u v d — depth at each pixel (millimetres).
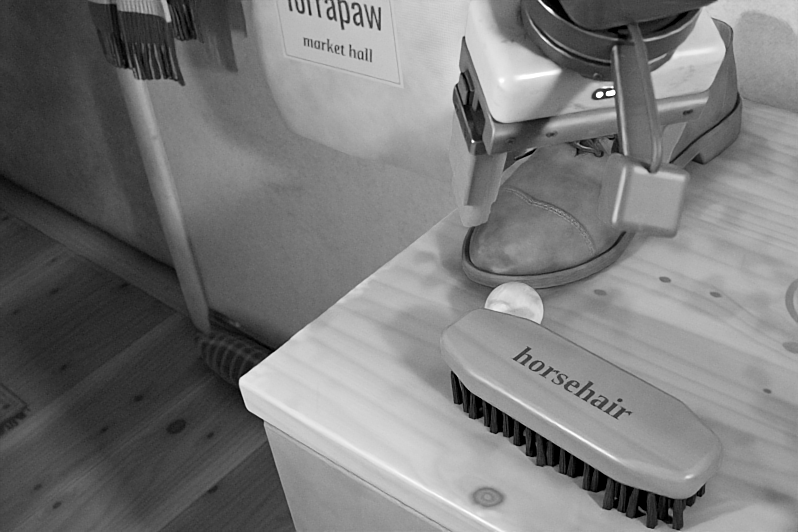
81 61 1793
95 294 1985
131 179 1905
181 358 1804
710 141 763
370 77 1018
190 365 1787
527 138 416
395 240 1335
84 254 2095
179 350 1822
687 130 741
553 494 542
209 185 1583
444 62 951
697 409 577
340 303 691
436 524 576
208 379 1753
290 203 1455
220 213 1607
